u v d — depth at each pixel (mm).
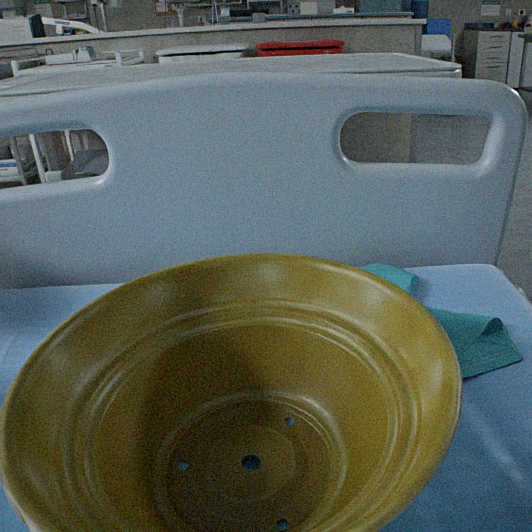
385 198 716
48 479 272
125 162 668
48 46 2774
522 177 3030
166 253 733
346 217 725
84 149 3061
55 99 626
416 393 346
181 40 2816
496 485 363
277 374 458
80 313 385
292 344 456
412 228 740
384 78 646
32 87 729
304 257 467
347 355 422
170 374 428
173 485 370
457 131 4320
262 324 462
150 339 426
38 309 622
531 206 2558
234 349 460
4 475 238
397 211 726
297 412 439
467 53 6942
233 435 410
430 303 612
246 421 433
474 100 659
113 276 745
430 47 4680
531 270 1908
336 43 2409
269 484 363
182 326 446
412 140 3171
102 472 312
